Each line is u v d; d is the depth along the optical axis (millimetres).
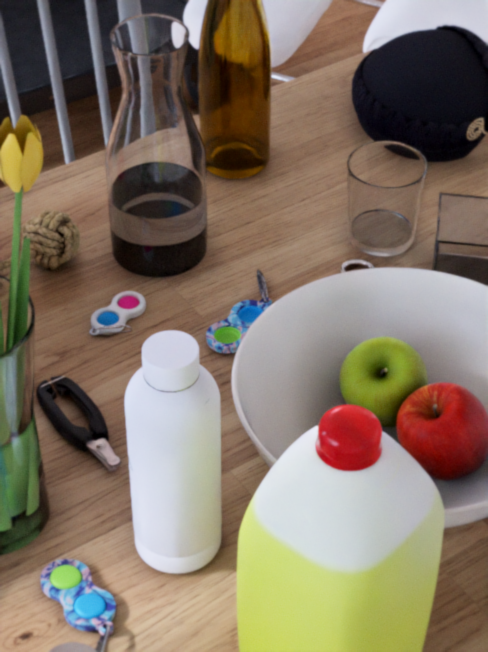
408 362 1205
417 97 1542
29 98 2657
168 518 1097
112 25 2842
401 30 2344
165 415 1028
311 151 1587
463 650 1099
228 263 1442
